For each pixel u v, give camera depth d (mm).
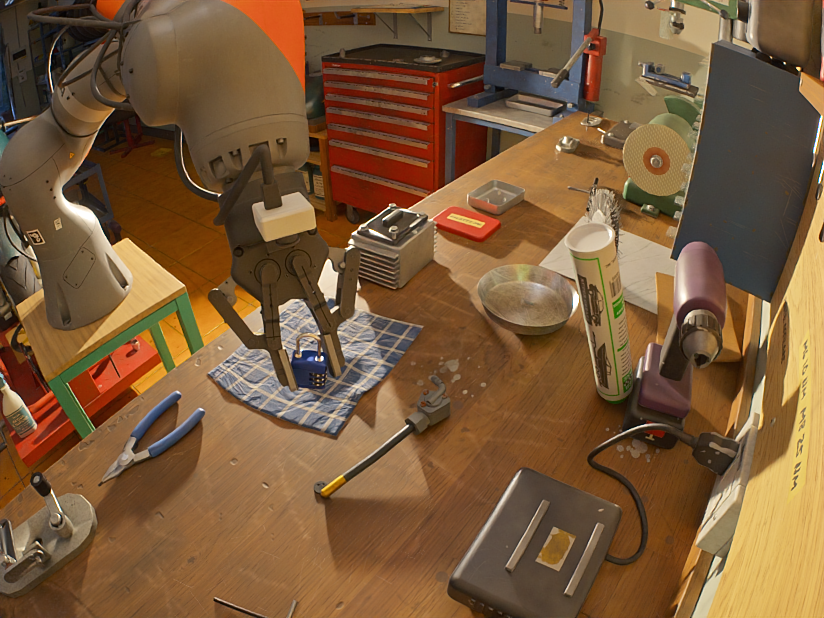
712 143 460
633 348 671
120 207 3230
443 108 1936
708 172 482
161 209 3122
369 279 796
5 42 4584
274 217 313
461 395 618
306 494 513
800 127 369
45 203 751
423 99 1972
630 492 495
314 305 411
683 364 505
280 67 349
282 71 351
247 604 412
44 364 829
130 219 3052
